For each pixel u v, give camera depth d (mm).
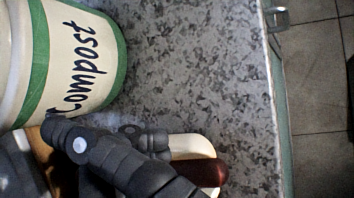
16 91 162
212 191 210
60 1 212
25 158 286
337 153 935
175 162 225
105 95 267
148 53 274
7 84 163
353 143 912
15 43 158
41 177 292
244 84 237
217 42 245
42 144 312
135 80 281
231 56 241
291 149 894
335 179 940
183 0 256
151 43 272
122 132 160
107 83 257
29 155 292
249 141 238
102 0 294
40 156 297
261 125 233
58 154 331
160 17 267
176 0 259
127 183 108
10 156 337
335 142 937
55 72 192
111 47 254
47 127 126
